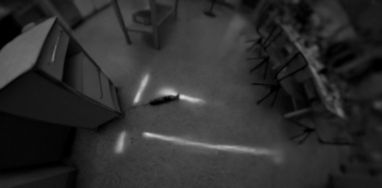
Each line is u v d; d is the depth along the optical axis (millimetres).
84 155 703
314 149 1281
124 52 1260
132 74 1150
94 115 614
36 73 172
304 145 1261
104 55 1180
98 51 1187
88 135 785
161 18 1277
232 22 2372
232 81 1414
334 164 1259
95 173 672
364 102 1461
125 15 1663
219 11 2565
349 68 1819
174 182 805
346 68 1897
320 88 704
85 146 738
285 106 1493
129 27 1082
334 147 1480
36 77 182
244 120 1202
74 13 1138
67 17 1046
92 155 727
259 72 1667
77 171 624
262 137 1158
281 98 1546
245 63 1669
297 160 1119
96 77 619
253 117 1248
